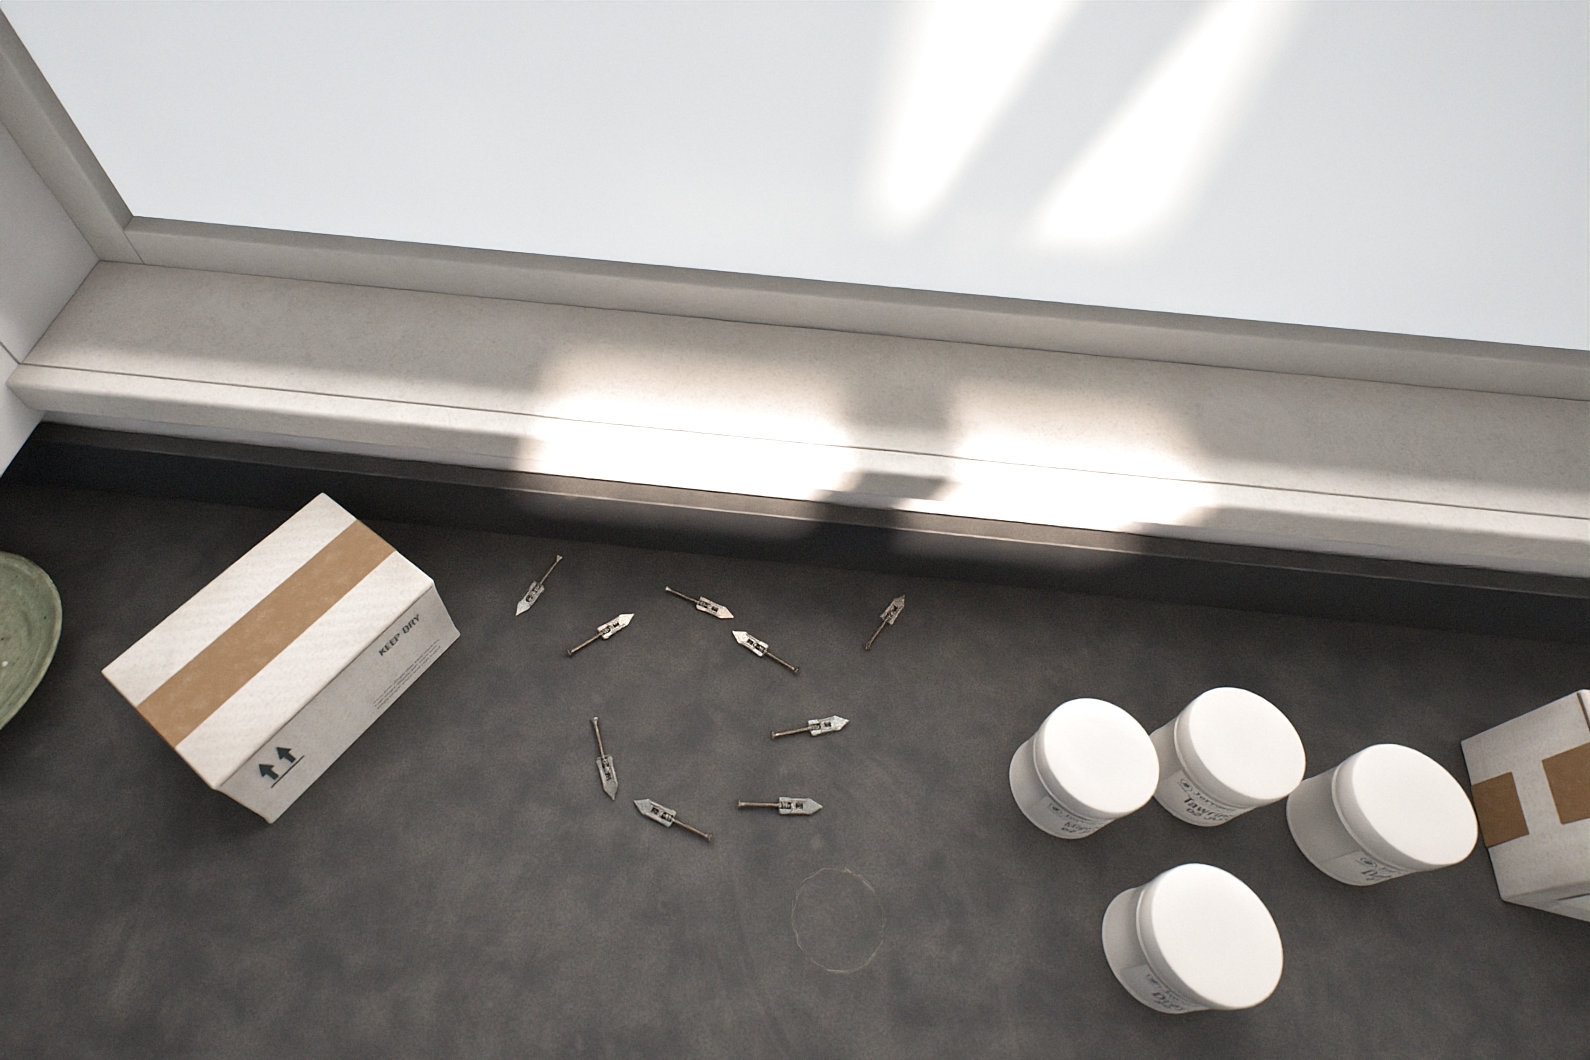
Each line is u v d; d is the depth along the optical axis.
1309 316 0.698
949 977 0.598
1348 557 0.712
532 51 0.580
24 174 0.672
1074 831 0.636
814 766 0.678
